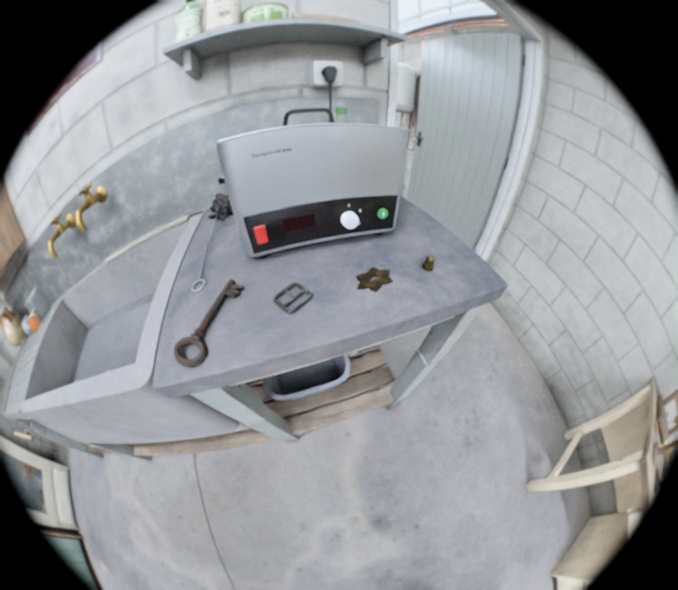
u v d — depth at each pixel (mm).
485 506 595
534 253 916
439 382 1061
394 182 281
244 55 193
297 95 352
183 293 287
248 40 139
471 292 284
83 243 325
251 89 295
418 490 719
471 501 634
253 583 375
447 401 990
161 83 148
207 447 703
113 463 599
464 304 285
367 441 889
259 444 868
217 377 214
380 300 271
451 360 1142
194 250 370
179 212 485
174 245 515
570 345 754
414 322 267
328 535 600
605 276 439
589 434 515
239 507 654
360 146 222
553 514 384
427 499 684
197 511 593
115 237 406
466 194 1168
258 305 267
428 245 360
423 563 458
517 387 988
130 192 342
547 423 795
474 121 758
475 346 1195
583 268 582
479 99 603
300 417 820
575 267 637
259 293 281
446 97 805
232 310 262
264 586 372
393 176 271
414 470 785
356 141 215
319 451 861
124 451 535
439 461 798
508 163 753
